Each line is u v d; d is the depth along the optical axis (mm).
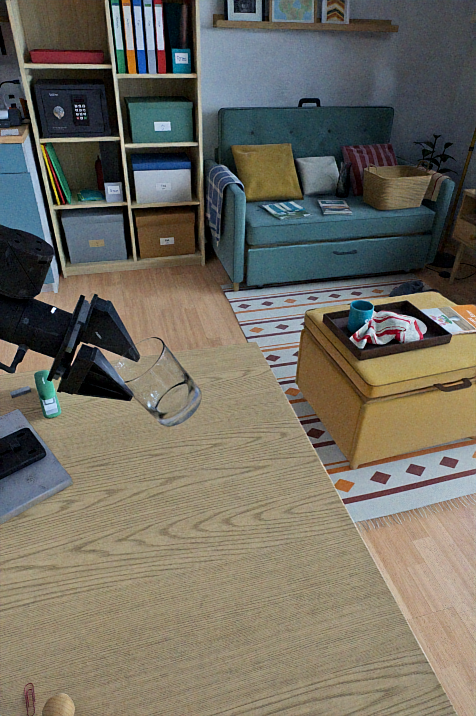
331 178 3006
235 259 2658
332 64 3009
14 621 542
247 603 565
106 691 487
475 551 1446
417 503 1584
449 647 1219
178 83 2820
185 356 985
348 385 1565
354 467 1688
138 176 2765
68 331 563
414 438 1650
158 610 556
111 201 2793
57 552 614
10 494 669
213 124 3026
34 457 715
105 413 835
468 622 1271
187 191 2879
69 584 579
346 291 2859
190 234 3037
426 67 3172
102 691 487
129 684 493
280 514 670
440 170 3355
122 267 3026
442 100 3329
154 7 2320
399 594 1330
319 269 2819
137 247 3152
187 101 2626
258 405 862
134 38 2434
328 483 717
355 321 1607
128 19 2310
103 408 846
